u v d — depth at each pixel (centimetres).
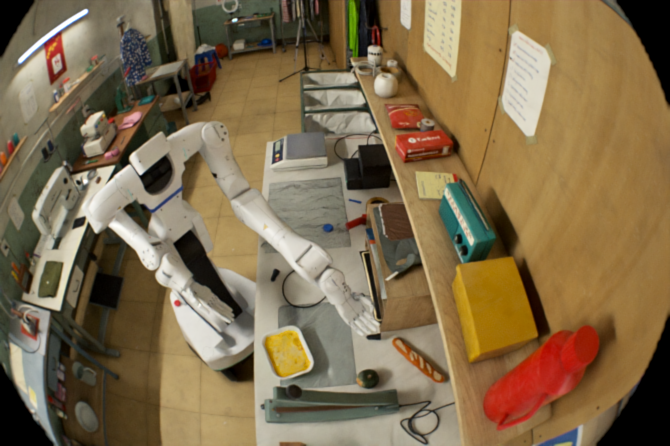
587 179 40.2
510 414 38.9
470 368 53.8
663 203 18.6
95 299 194.6
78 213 169.8
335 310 121.6
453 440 80.8
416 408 92.2
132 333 192.2
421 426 87.0
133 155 81.8
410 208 83.9
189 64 461.0
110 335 188.5
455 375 53.3
